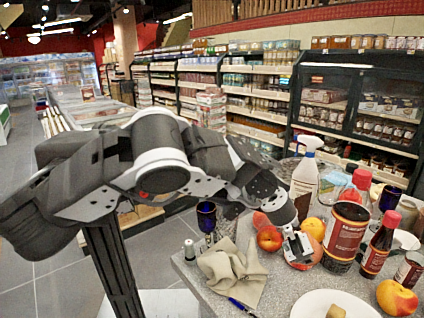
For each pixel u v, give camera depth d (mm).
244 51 3015
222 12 3622
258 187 388
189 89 4138
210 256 491
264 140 2989
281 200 395
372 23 2052
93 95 3448
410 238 605
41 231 274
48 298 1366
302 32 2660
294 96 2456
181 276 573
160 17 6288
